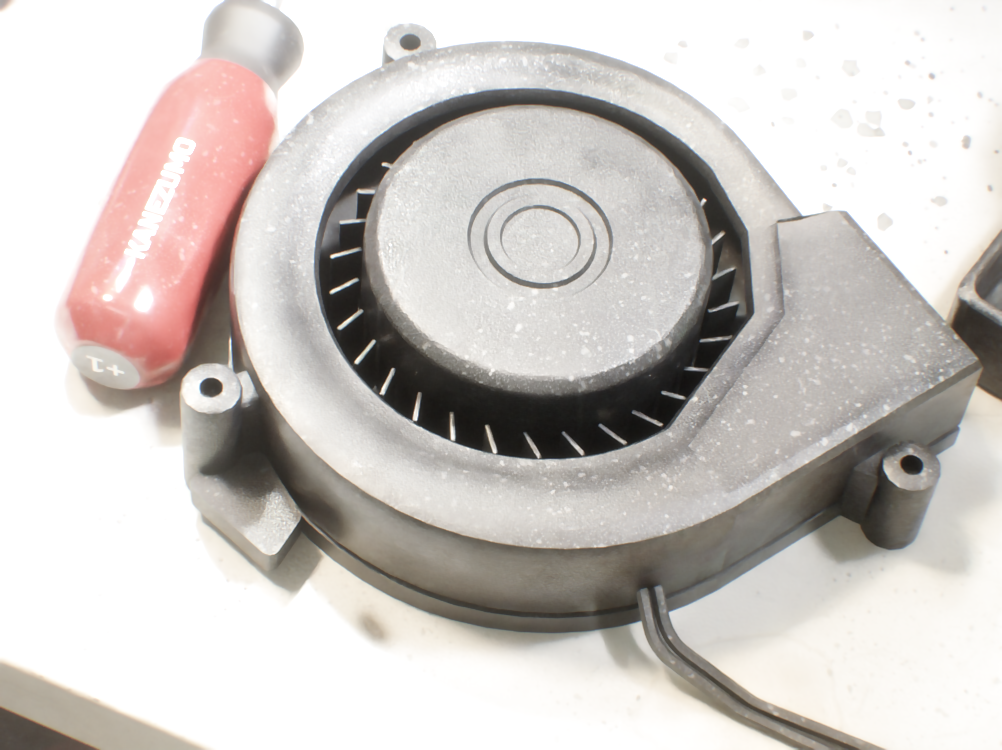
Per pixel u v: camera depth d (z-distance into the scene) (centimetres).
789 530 52.3
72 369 53.8
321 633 51.2
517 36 58.8
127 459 52.8
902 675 51.6
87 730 51.6
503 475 49.7
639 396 51.0
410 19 58.8
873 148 57.9
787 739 50.5
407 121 53.8
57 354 53.9
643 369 50.3
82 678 50.4
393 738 50.2
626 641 51.5
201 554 51.9
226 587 51.6
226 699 50.4
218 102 54.1
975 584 52.7
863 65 59.0
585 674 51.1
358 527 50.3
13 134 56.6
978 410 54.7
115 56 57.8
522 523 49.1
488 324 50.4
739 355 51.4
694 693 51.1
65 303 52.1
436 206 51.6
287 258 51.8
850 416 50.7
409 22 56.0
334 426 49.9
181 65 57.8
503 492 49.4
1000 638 52.1
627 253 51.4
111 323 51.7
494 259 51.1
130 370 52.2
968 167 57.8
